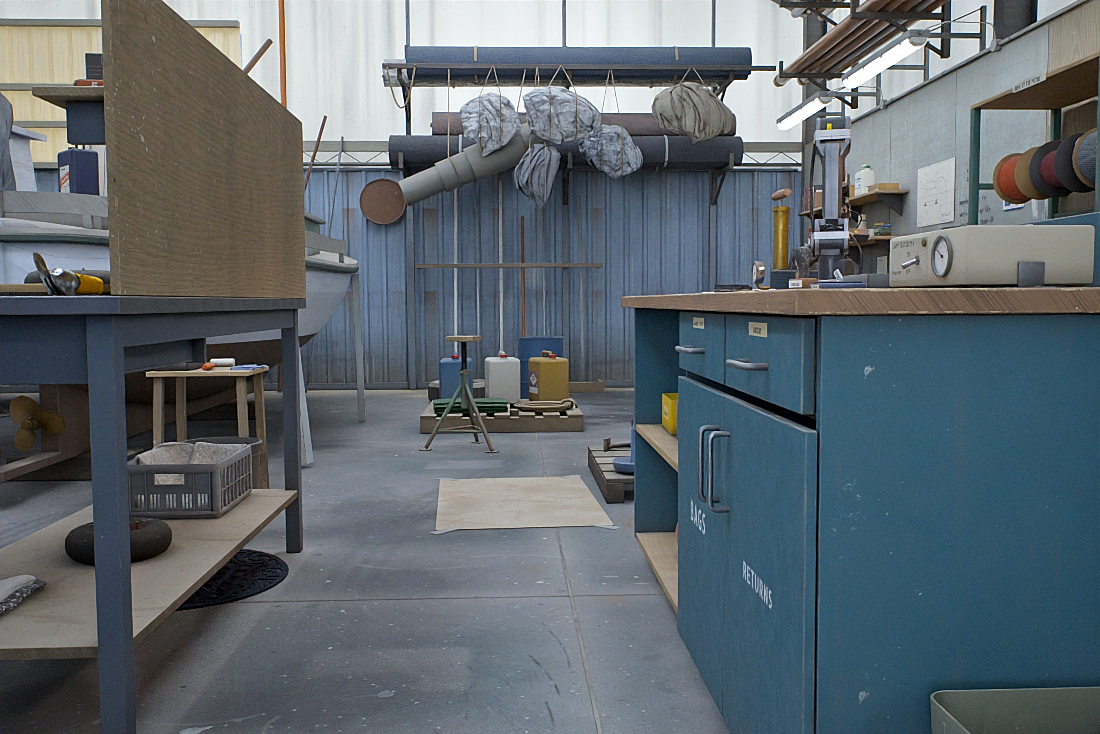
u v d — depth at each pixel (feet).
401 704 7.167
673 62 29.981
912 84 25.843
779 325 4.853
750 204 33.467
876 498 4.474
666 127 29.179
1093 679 4.579
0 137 23.139
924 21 25.090
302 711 7.053
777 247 10.458
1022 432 4.486
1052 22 17.760
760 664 5.277
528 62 29.874
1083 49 16.813
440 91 32.810
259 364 20.876
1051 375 4.475
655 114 29.241
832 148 8.065
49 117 32.099
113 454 6.162
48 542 9.020
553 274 33.216
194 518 9.984
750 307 5.135
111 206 5.984
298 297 11.146
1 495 15.092
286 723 6.853
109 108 5.945
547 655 8.145
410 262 32.549
